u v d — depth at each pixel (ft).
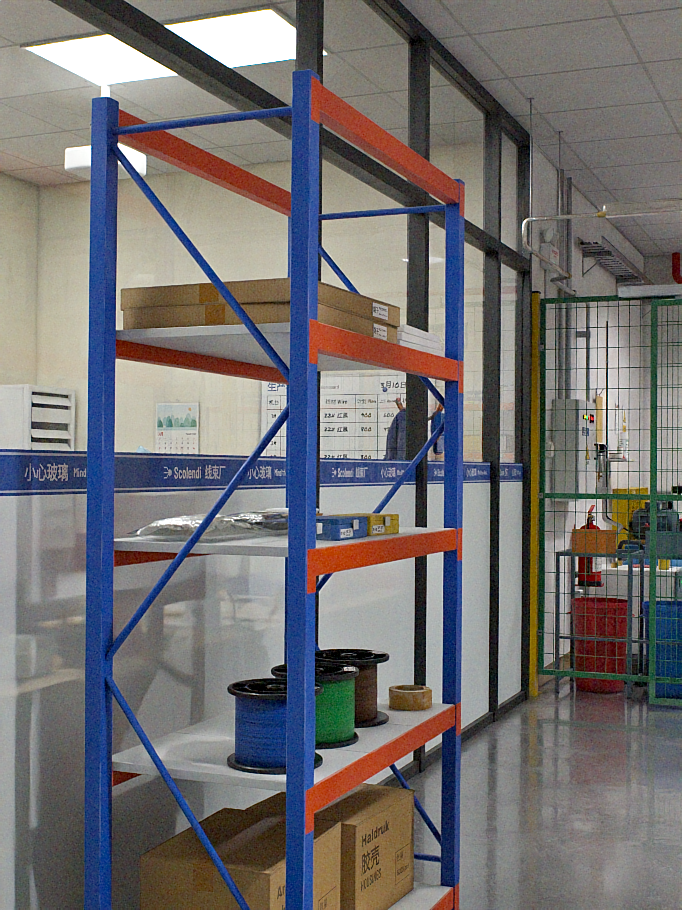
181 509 10.732
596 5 15.553
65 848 9.157
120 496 9.843
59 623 9.091
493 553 19.686
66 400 25.116
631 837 13.485
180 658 10.721
